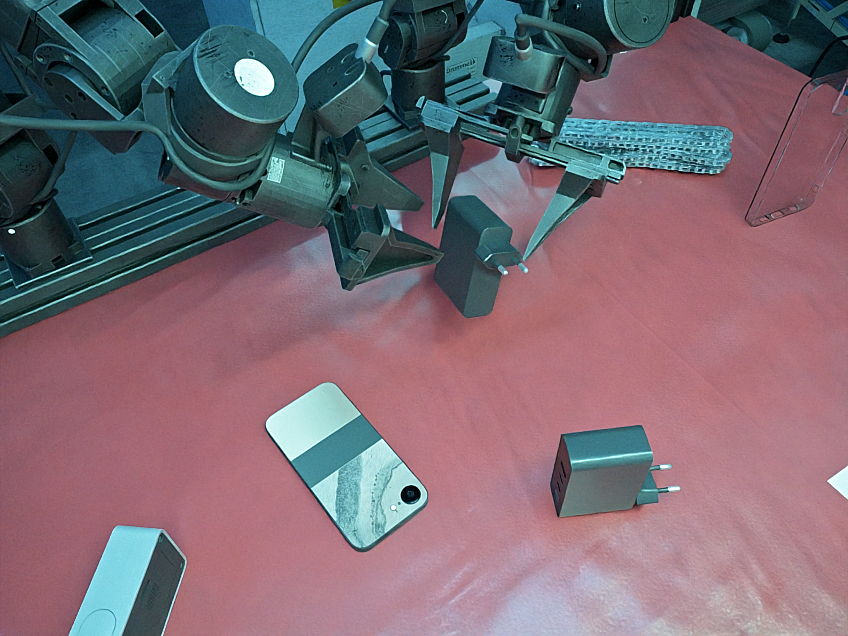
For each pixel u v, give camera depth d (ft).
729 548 1.692
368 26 5.253
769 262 2.285
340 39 5.206
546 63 1.477
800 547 1.689
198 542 1.746
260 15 4.791
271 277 2.320
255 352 2.121
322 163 1.562
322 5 4.958
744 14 3.997
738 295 2.199
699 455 1.851
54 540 1.765
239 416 1.977
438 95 2.574
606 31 1.552
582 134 2.576
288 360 2.097
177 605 1.651
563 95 1.741
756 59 3.049
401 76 2.497
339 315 2.204
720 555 1.682
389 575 1.676
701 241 2.357
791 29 8.538
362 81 1.409
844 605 1.603
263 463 1.879
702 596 1.623
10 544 1.763
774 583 1.637
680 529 1.725
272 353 2.116
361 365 2.076
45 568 1.720
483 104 2.687
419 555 1.705
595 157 1.766
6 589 1.692
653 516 1.748
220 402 2.010
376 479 1.808
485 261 1.732
